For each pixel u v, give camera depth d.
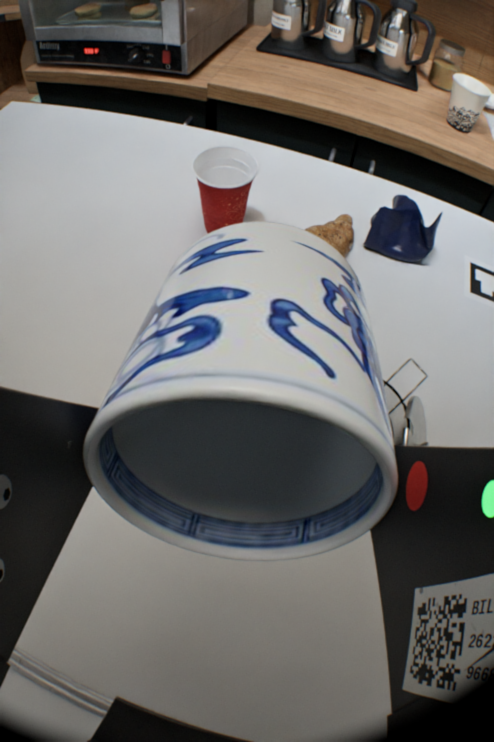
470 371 0.452
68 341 0.486
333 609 0.311
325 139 0.820
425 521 0.062
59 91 1.044
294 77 0.822
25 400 0.062
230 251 0.109
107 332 0.493
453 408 0.426
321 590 0.324
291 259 0.105
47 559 0.070
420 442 0.367
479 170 0.679
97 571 0.338
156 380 0.073
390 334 0.486
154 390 0.071
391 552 0.072
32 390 0.449
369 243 0.550
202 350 0.076
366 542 0.349
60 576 0.332
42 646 0.283
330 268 0.109
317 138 0.827
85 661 0.278
